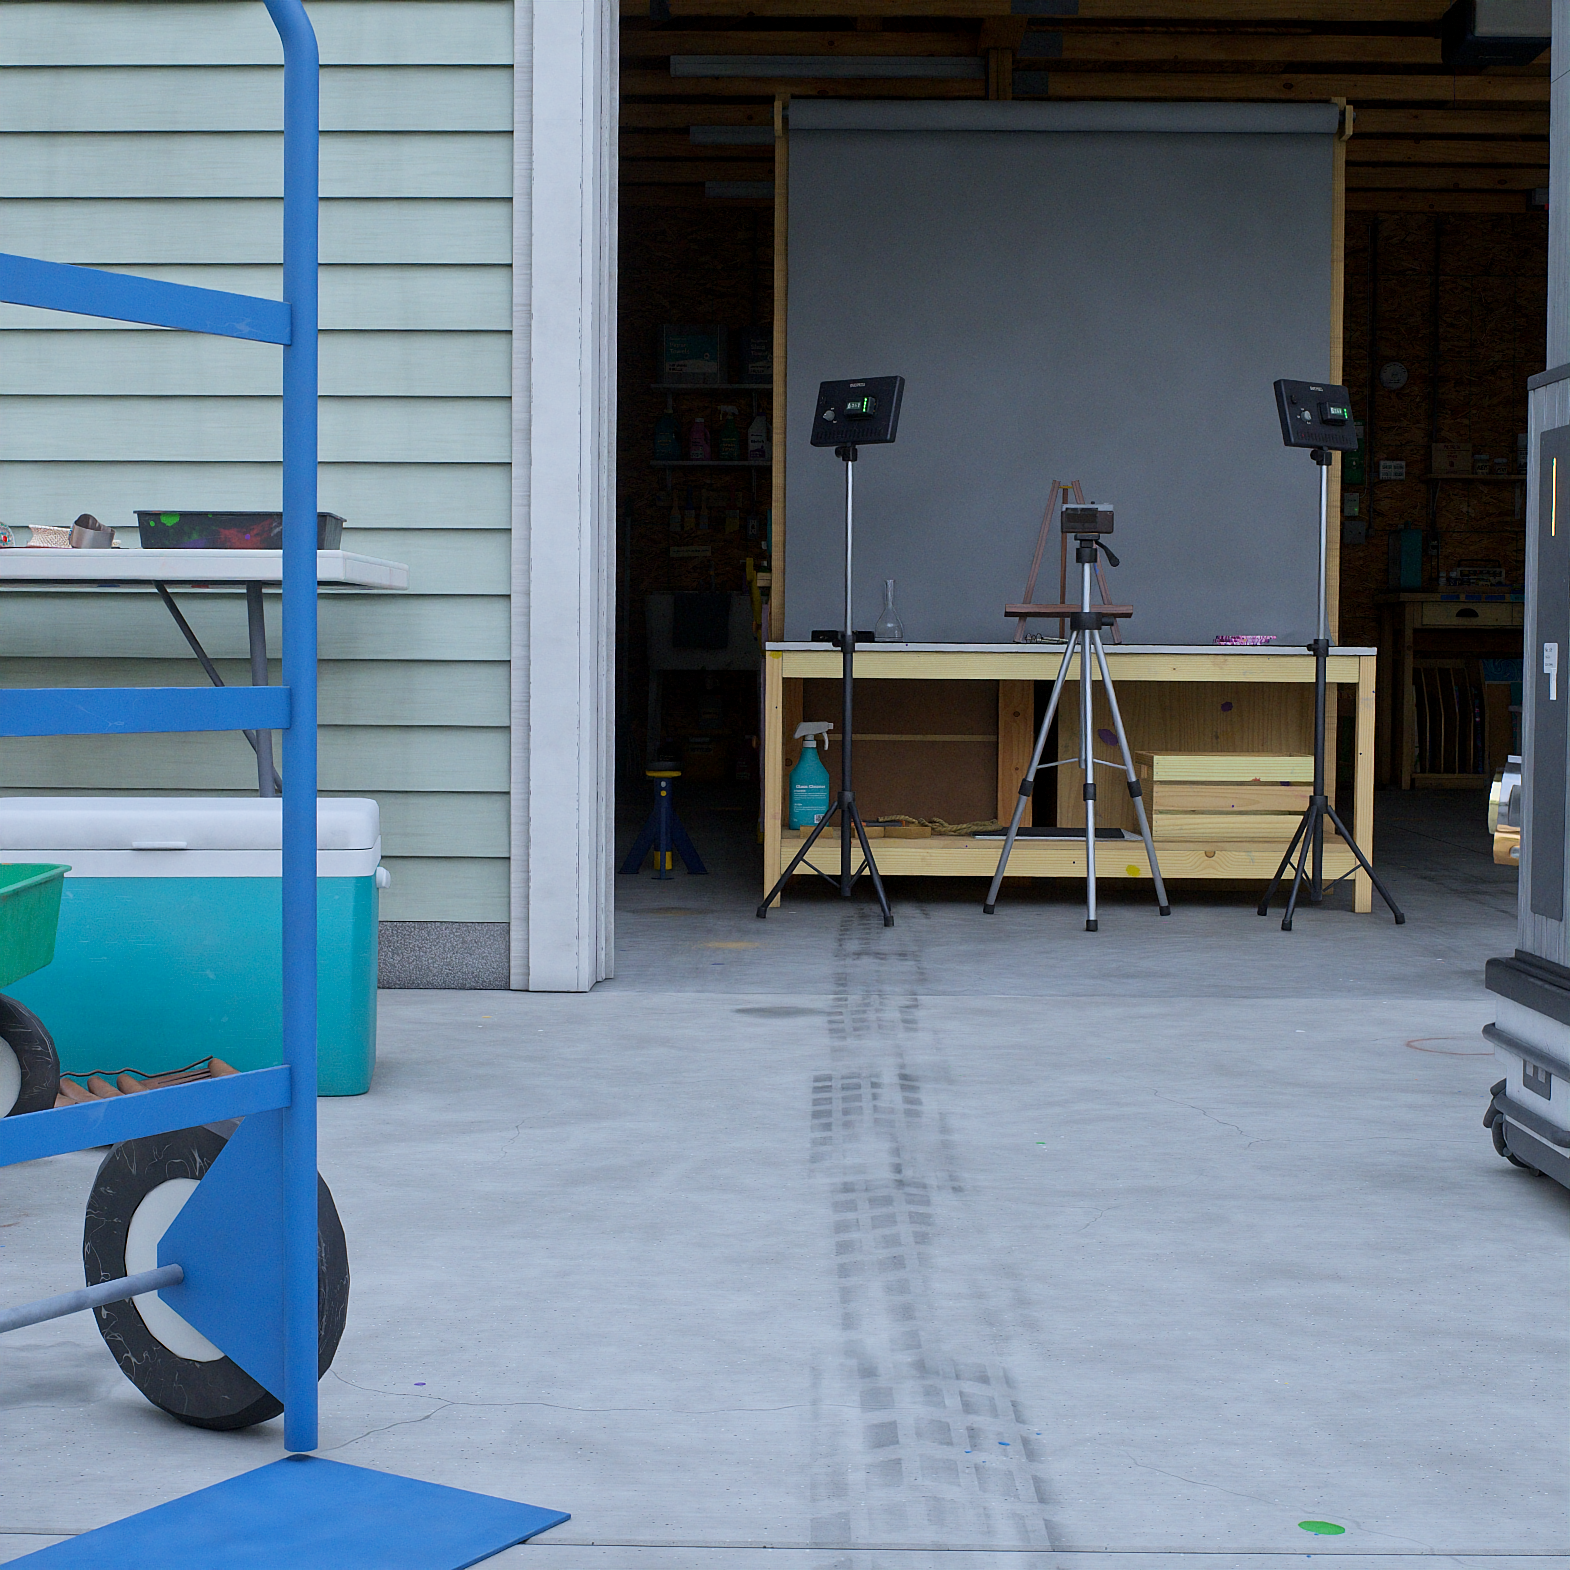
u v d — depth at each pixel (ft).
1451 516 40.635
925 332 21.173
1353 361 40.544
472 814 14.885
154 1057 11.163
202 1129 6.326
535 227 14.596
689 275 40.664
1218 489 21.195
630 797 35.105
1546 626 9.214
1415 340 40.510
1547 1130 8.955
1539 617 9.297
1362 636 40.752
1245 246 21.097
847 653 18.989
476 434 14.769
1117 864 19.901
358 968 11.264
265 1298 6.183
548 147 14.573
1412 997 14.898
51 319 14.768
